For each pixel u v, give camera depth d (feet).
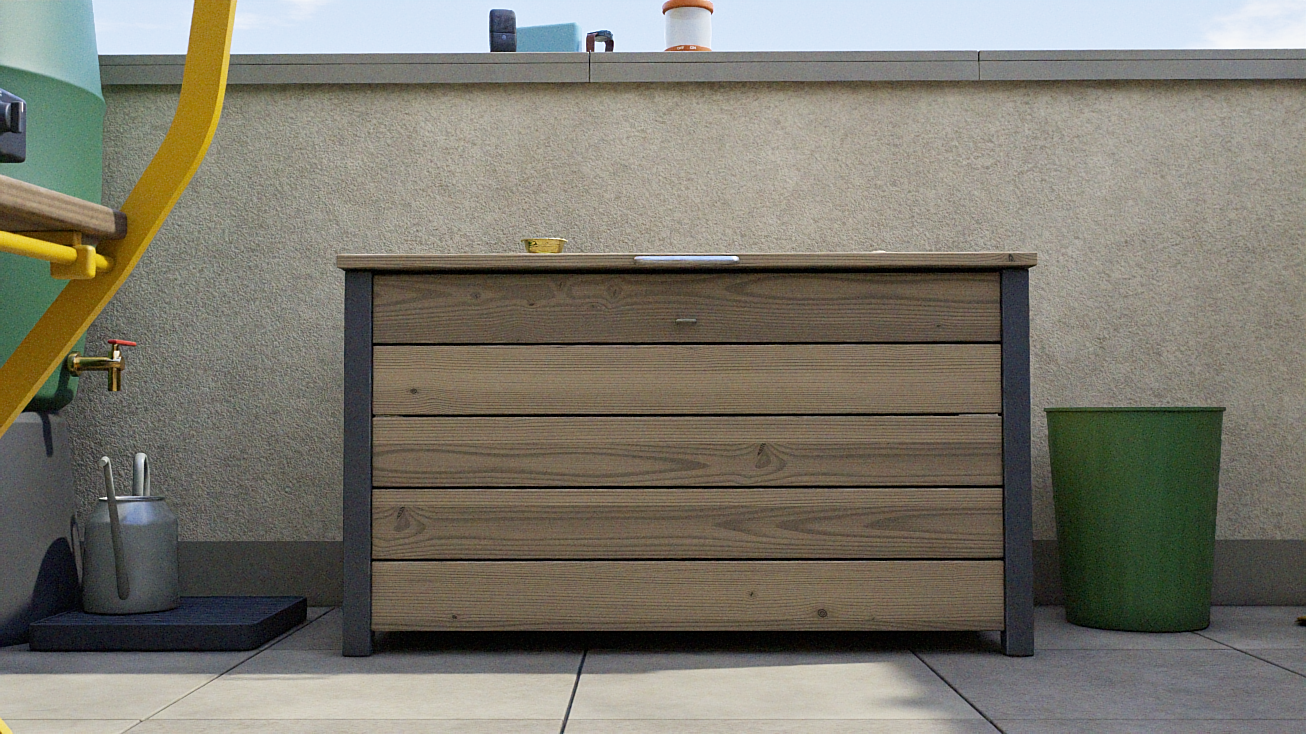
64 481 7.565
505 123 8.599
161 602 7.302
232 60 8.533
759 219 8.559
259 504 8.521
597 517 6.708
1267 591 8.428
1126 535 7.376
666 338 6.739
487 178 8.587
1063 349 8.508
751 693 5.758
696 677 6.119
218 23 2.608
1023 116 8.568
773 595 6.685
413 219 8.581
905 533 6.690
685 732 5.035
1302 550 8.435
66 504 7.551
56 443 7.508
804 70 8.494
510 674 6.200
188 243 8.590
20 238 2.304
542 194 8.579
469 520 6.714
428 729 5.094
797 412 6.719
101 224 2.518
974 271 6.922
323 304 8.566
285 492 8.523
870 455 6.706
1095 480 7.449
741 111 8.587
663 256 6.549
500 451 6.726
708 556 6.695
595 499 6.712
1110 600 7.436
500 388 6.738
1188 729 5.067
